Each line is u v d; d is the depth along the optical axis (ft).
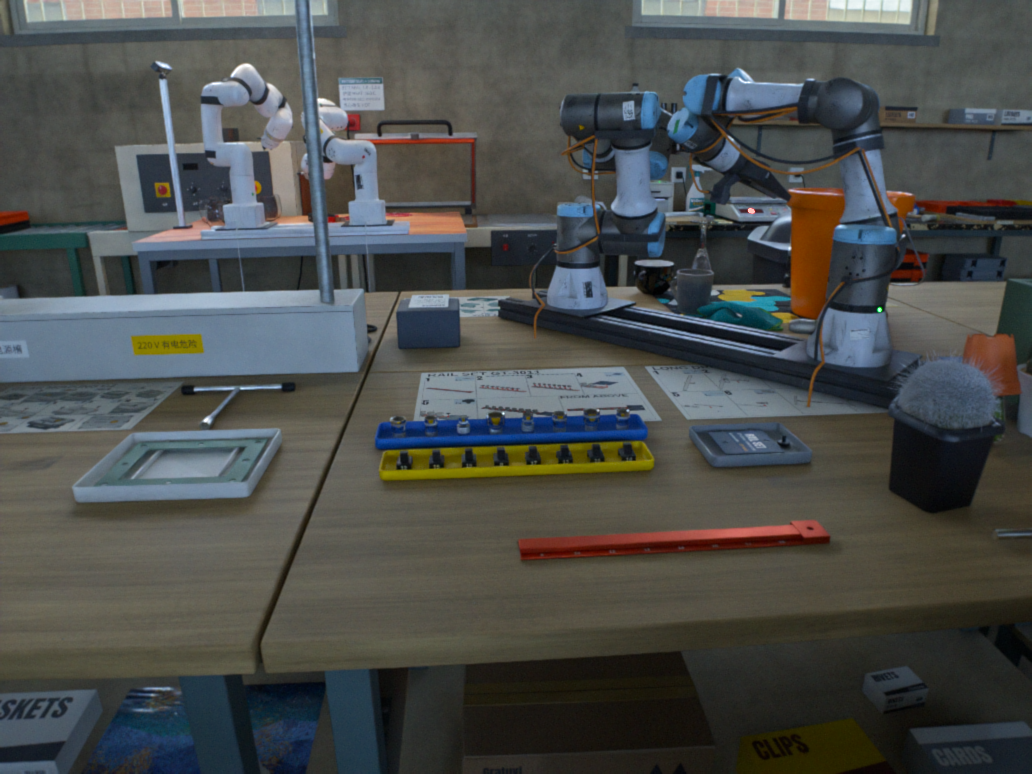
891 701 3.942
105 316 3.766
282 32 12.059
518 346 4.461
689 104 3.743
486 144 12.949
